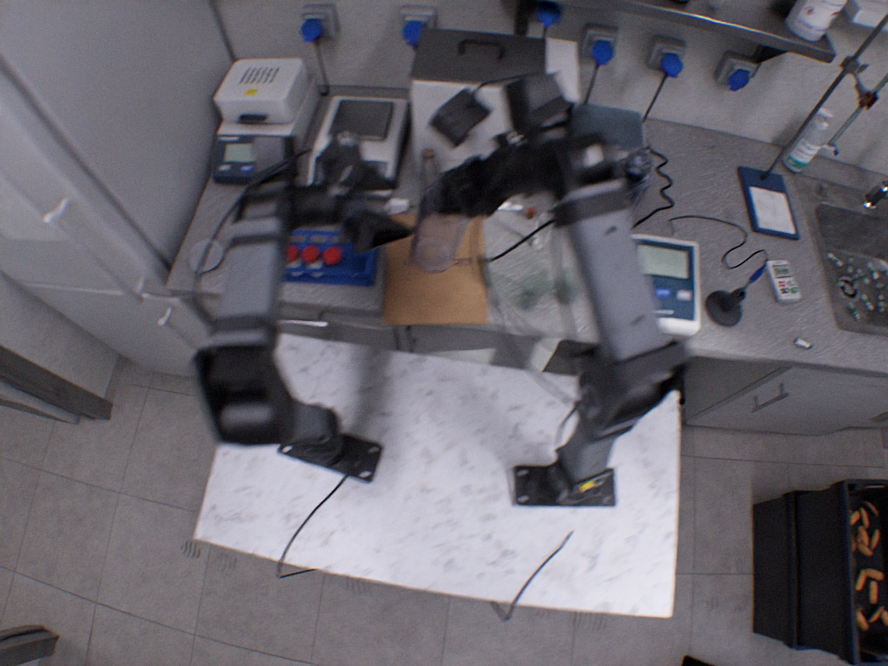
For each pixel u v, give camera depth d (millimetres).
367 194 1089
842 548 1149
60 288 1152
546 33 1061
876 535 1324
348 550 799
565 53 915
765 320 994
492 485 844
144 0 783
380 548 801
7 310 1234
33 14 558
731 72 999
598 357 518
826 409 1343
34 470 1705
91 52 690
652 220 1095
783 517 1467
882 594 1265
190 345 1269
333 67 1226
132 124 850
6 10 519
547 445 872
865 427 1790
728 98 1126
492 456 865
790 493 1437
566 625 1533
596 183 462
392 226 674
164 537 1630
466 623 1539
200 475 1727
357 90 1266
